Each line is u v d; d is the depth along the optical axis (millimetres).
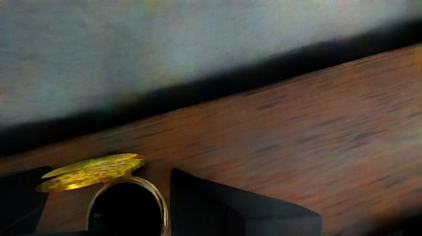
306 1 94
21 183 76
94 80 109
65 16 63
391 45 235
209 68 140
